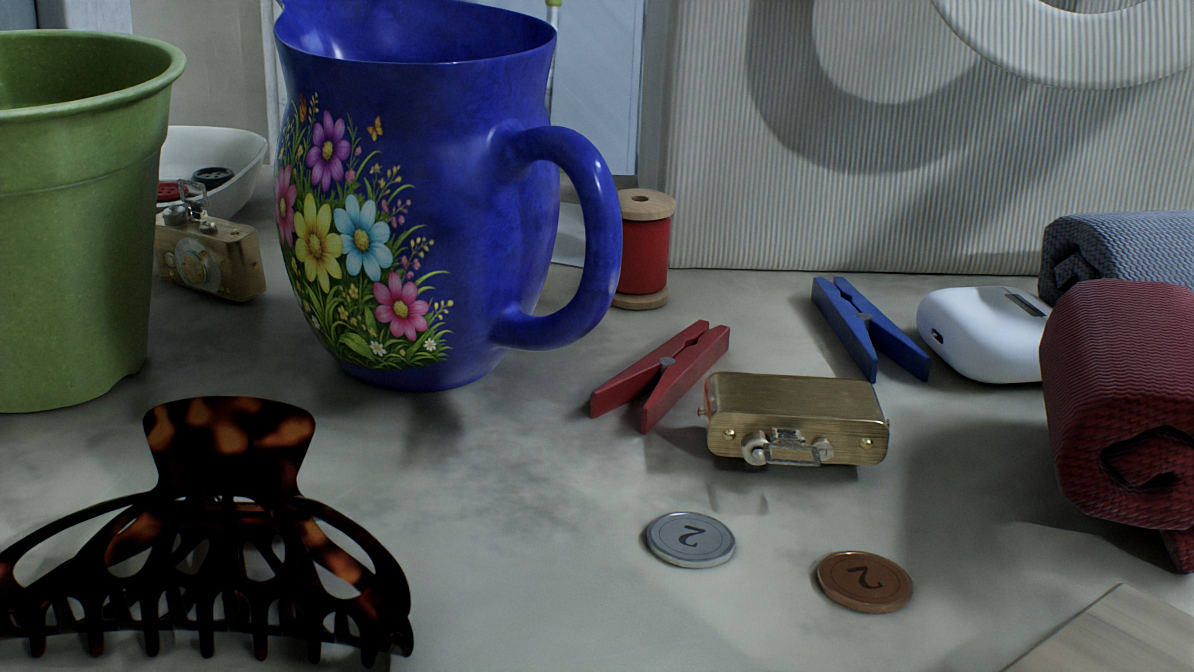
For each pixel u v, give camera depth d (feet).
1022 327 1.413
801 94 1.666
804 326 1.579
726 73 1.650
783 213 1.716
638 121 9.948
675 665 0.991
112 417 1.363
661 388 1.355
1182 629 0.963
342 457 1.285
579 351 1.513
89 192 1.270
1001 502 1.207
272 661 0.996
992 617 1.046
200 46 6.487
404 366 1.367
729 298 1.661
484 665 0.991
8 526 1.170
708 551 1.121
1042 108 1.657
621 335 1.555
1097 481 1.089
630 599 1.069
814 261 1.736
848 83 1.662
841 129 1.681
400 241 1.272
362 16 1.494
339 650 1.008
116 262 1.338
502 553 1.130
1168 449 1.060
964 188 1.689
